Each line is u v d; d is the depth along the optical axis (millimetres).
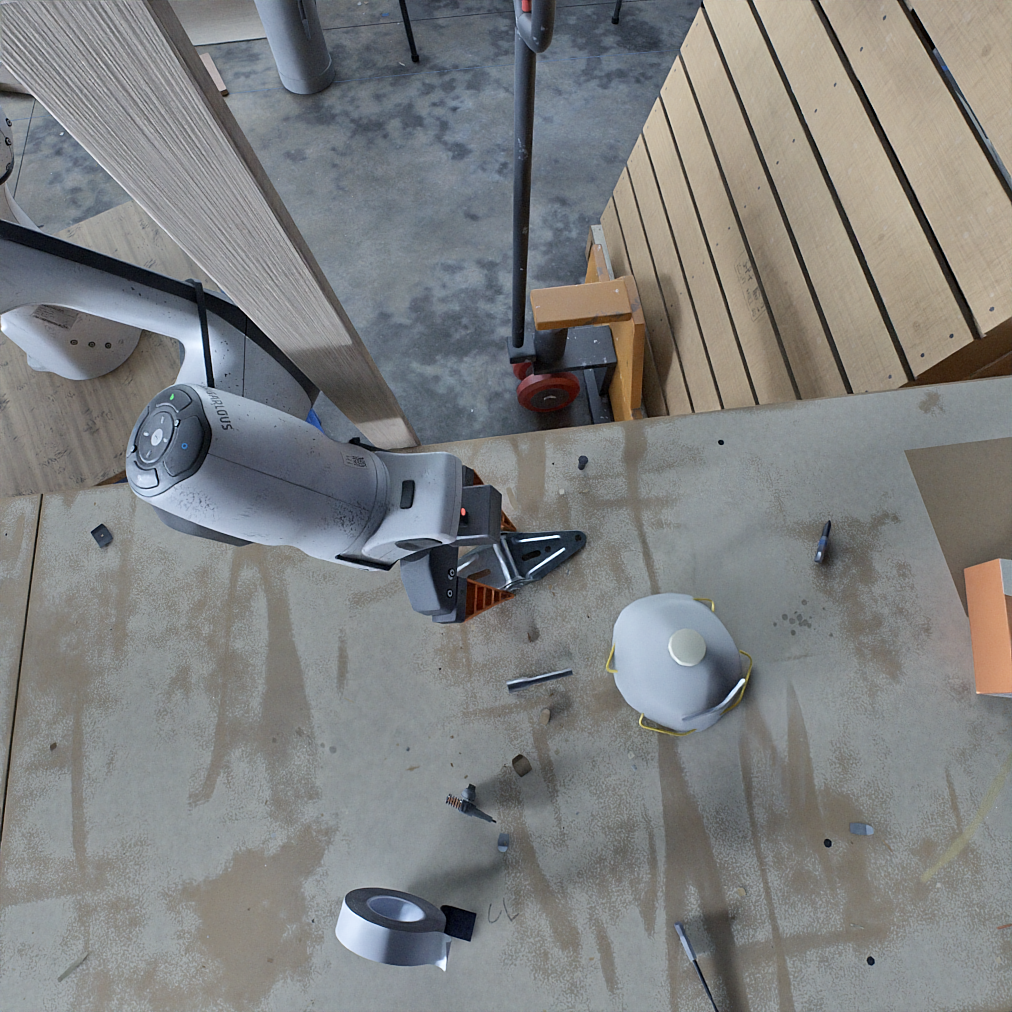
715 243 1236
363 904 459
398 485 409
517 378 1705
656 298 1483
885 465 638
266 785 537
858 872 511
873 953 491
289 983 487
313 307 294
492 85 2172
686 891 508
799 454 643
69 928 499
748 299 1144
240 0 2341
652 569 602
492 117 2117
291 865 516
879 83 836
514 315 1355
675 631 529
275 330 314
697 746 546
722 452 644
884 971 487
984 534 612
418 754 545
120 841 522
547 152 2059
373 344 1802
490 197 1992
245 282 262
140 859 517
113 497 630
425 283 1876
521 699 561
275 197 217
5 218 616
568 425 1708
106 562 607
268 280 263
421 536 392
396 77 2190
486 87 2169
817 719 553
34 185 2029
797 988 483
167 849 520
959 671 567
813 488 630
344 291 1867
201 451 316
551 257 1907
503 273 1887
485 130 2096
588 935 497
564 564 604
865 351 889
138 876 513
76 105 157
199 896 508
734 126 1153
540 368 1513
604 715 556
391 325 1824
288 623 586
